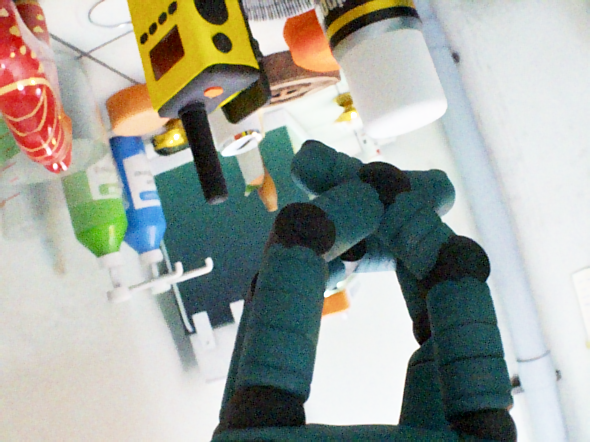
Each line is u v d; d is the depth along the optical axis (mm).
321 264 138
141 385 729
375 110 261
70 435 542
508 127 1397
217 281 842
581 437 1343
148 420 713
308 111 892
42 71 302
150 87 295
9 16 268
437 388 165
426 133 1441
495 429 122
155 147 689
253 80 288
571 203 1361
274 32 542
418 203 158
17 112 303
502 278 1306
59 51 425
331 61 482
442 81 1332
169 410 781
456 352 136
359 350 1470
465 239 154
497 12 1402
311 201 150
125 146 692
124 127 572
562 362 1360
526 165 1387
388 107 256
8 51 268
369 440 111
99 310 691
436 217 157
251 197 833
